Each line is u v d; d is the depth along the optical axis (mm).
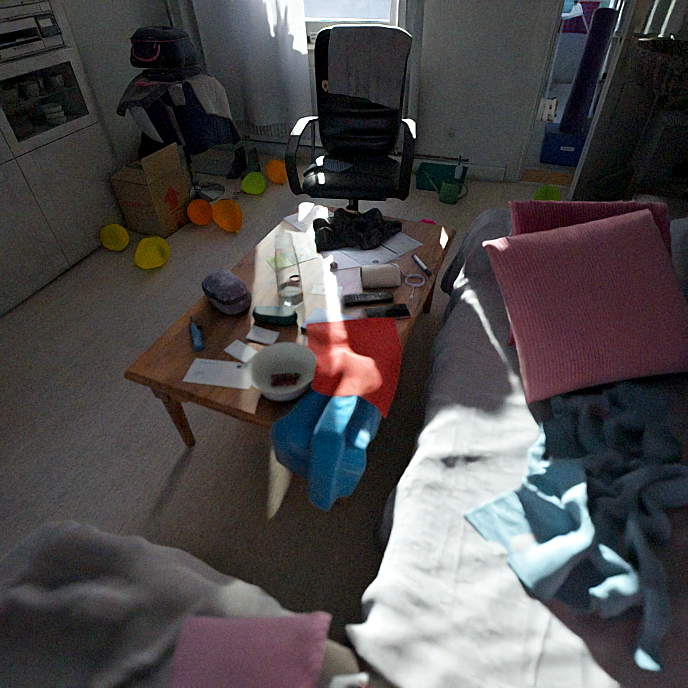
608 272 1194
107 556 930
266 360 1302
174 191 2786
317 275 1694
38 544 942
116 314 2272
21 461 1636
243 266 1752
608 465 1054
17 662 811
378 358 1351
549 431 1161
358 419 1178
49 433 1729
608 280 1190
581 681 779
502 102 3022
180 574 929
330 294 1602
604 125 2426
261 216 3023
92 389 1895
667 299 1172
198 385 1294
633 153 2827
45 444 1691
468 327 1478
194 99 2719
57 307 2329
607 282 1189
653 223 1278
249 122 3629
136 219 2812
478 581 908
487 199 3139
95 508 1495
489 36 2800
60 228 2468
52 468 1612
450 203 3083
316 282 1660
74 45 2710
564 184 3291
